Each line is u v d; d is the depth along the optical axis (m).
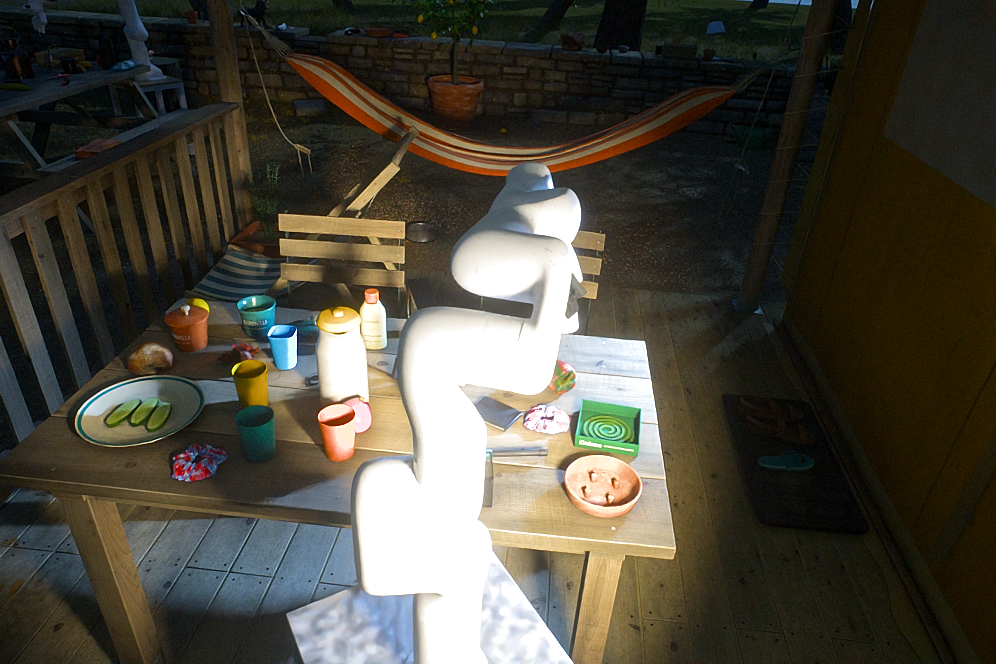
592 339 1.918
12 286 2.098
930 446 2.159
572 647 1.543
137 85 4.929
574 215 0.994
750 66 6.869
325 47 7.132
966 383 2.009
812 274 3.278
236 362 1.702
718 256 4.380
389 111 3.461
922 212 2.345
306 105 7.019
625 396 1.688
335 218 2.306
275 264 3.174
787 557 2.235
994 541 1.816
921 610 2.057
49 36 7.322
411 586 0.848
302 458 1.424
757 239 3.561
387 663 1.035
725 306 3.784
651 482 1.424
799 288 3.433
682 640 1.944
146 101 4.963
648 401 1.675
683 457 2.646
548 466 1.449
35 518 2.188
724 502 2.443
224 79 3.356
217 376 1.659
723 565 2.192
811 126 6.345
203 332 1.738
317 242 2.334
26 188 2.213
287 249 2.344
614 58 6.933
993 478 1.844
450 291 3.746
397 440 1.493
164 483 1.336
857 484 2.538
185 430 1.483
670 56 6.959
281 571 2.070
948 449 2.061
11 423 2.149
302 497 1.327
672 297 3.841
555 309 0.764
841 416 2.820
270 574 2.058
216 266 3.042
